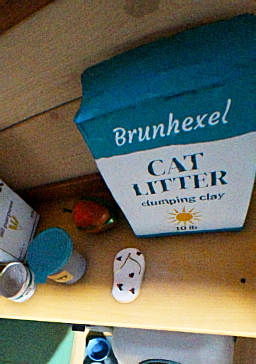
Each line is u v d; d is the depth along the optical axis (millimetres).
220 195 296
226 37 163
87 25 219
